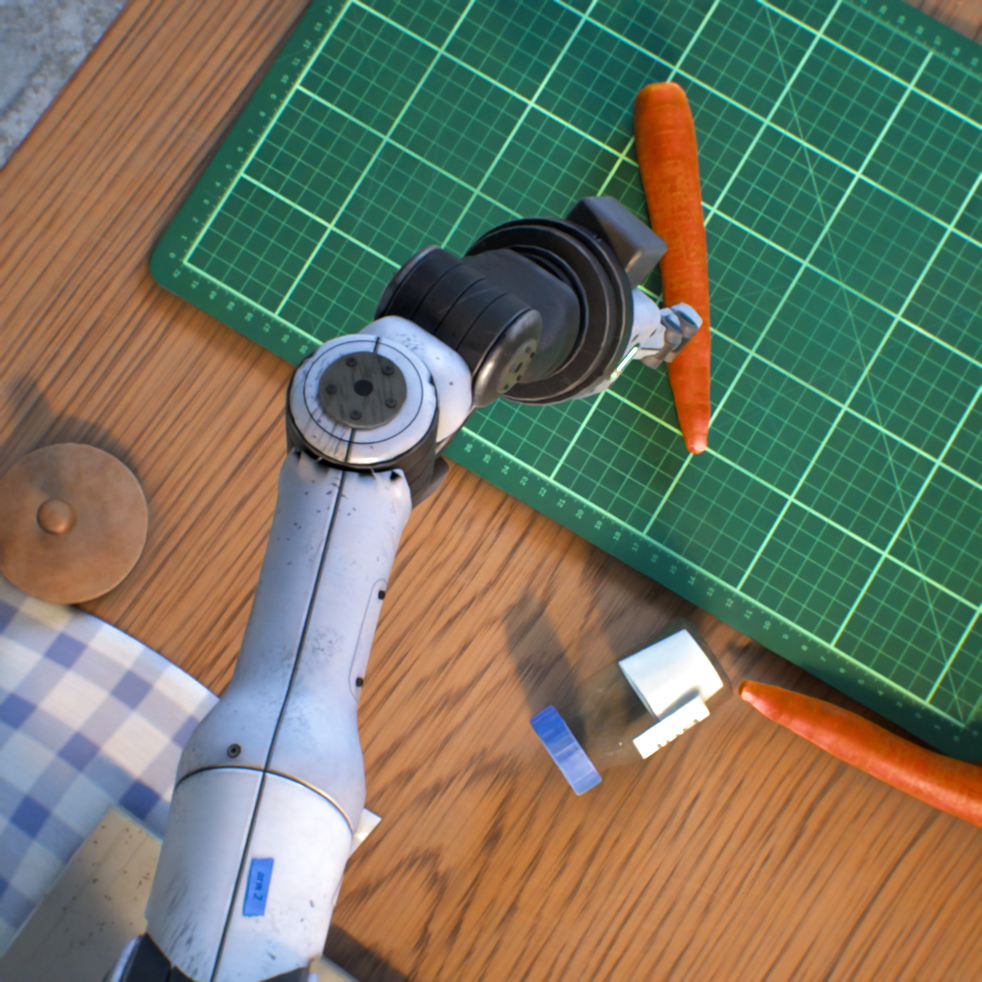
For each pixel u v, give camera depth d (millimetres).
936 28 962
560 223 738
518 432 938
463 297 657
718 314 945
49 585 923
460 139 955
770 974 913
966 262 948
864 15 962
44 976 895
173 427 943
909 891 917
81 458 930
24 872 917
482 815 921
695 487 935
